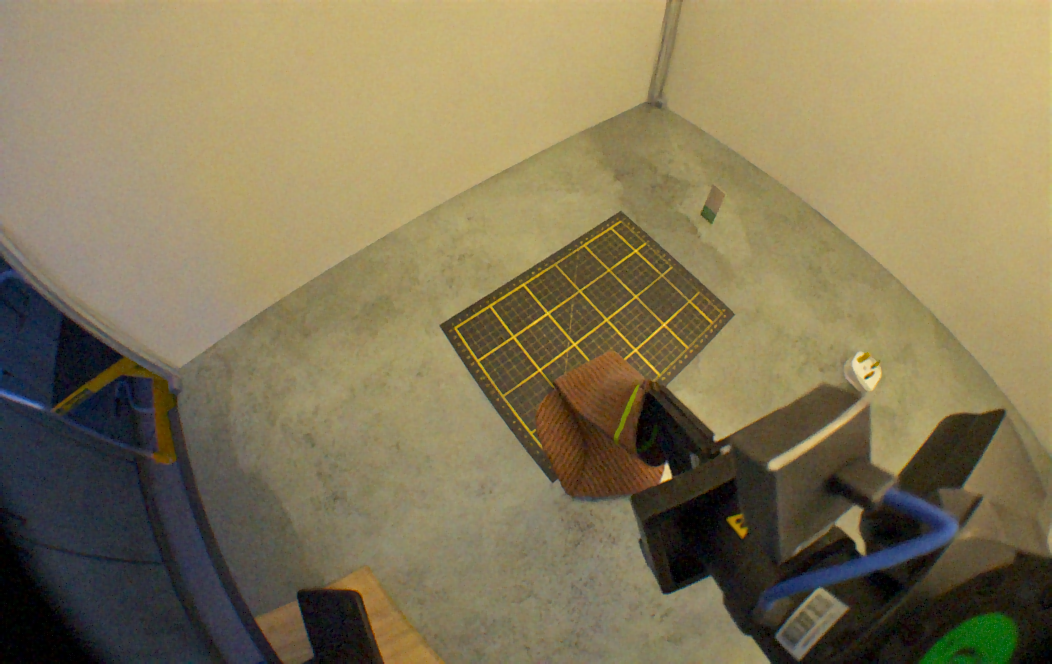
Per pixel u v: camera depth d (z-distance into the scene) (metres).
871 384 0.348
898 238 0.449
